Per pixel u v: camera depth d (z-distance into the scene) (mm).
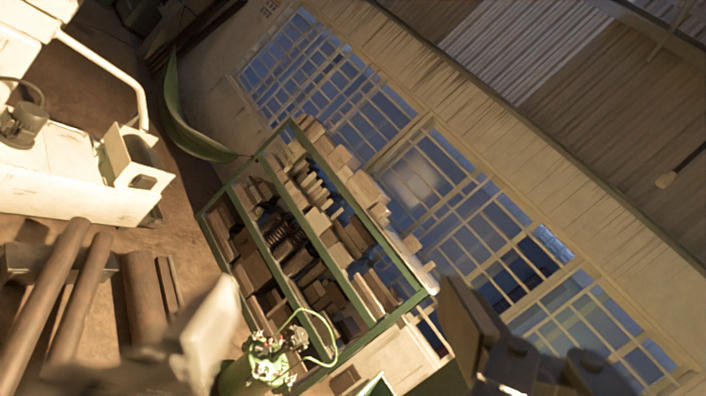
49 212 1488
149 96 3425
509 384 71
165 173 1795
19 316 1055
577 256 1984
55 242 1488
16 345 986
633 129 2063
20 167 1258
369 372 2320
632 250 1830
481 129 2344
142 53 3868
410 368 2211
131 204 1763
